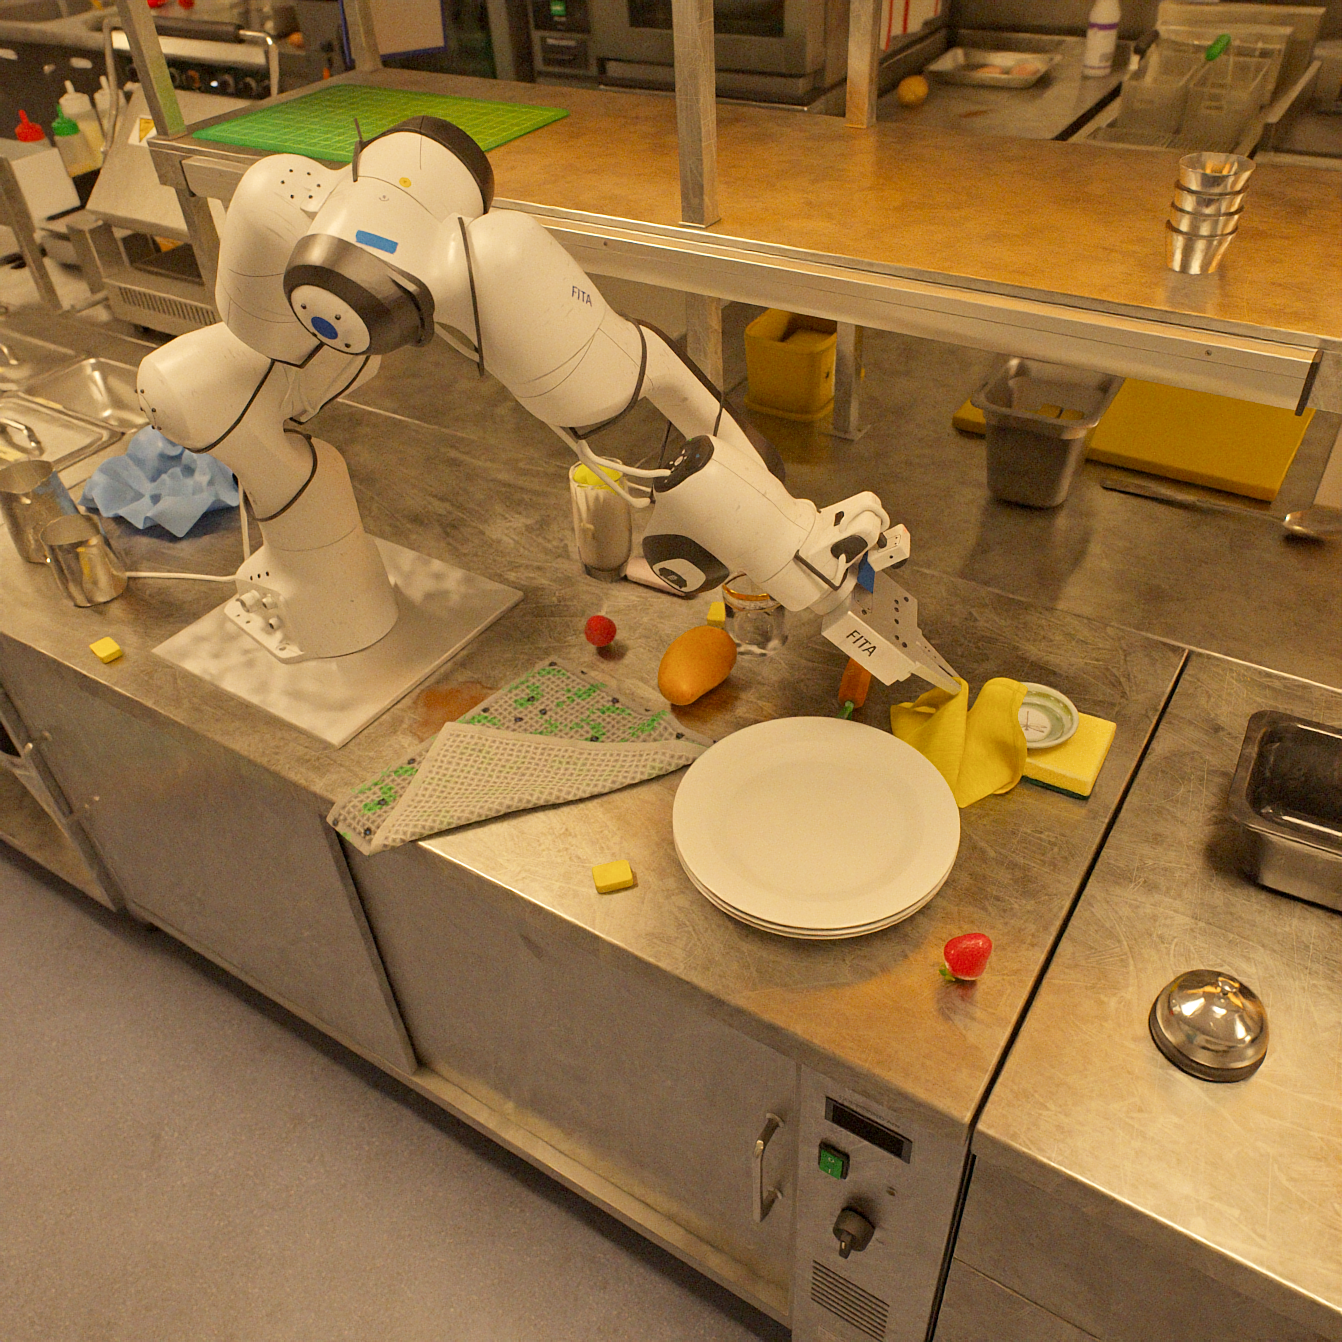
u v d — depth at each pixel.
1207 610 1.356
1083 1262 0.956
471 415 1.838
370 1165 1.828
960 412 1.712
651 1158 1.463
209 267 1.698
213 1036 2.025
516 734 1.248
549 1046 1.437
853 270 1.125
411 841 1.145
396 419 1.841
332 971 1.659
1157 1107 0.889
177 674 1.367
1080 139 2.773
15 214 2.143
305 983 1.760
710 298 1.256
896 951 1.012
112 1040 2.030
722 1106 1.268
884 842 1.080
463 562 1.517
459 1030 1.577
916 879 1.028
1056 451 1.459
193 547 1.581
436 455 1.744
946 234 1.153
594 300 0.939
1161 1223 0.824
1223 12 3.020
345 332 0.894
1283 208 1.158
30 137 2.606
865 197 1.250
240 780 1.435
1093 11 3.119
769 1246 1.418
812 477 1.636
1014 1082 0.911
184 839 1.684
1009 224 1.165
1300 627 1.323
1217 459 1.571
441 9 1.978
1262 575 1.403
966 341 1.082
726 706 1.272
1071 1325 1.029
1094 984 0.976
